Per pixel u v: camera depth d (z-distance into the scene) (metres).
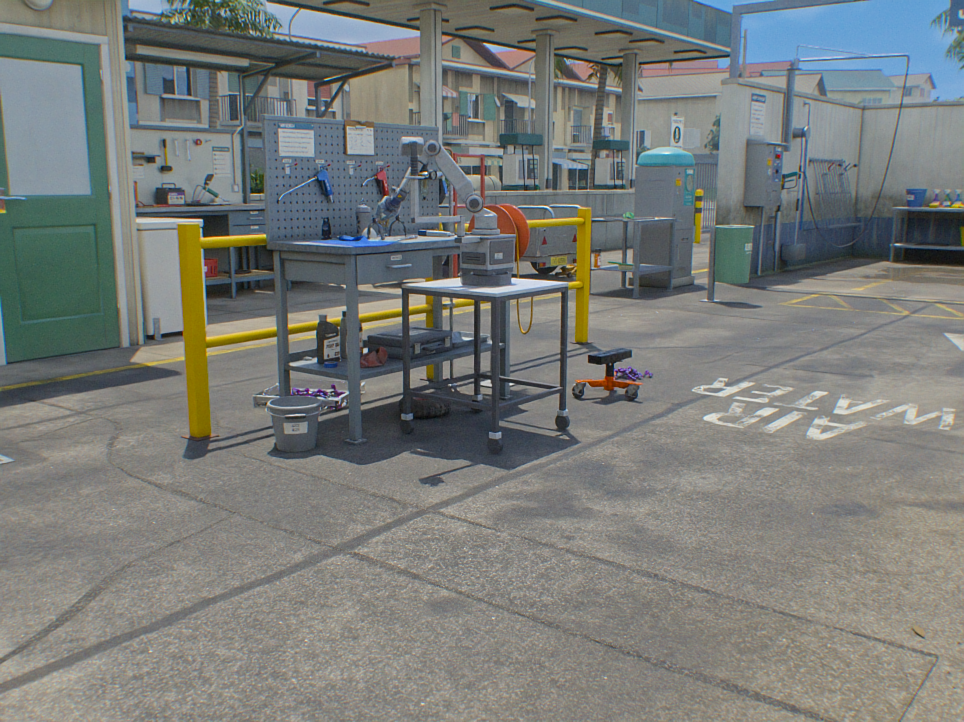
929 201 13.621
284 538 3.017
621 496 3.424
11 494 3.441
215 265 9.168
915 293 9.715
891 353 6.291
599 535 3.045
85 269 6.222
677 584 2.668
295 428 3.949
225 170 9.705
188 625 2.424
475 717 2.008
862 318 7.932
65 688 2.121
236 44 8.566
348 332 4.029
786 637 2.357
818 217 13.037
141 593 2.612
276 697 2.085
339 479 3.617
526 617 2.470
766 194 10.841
